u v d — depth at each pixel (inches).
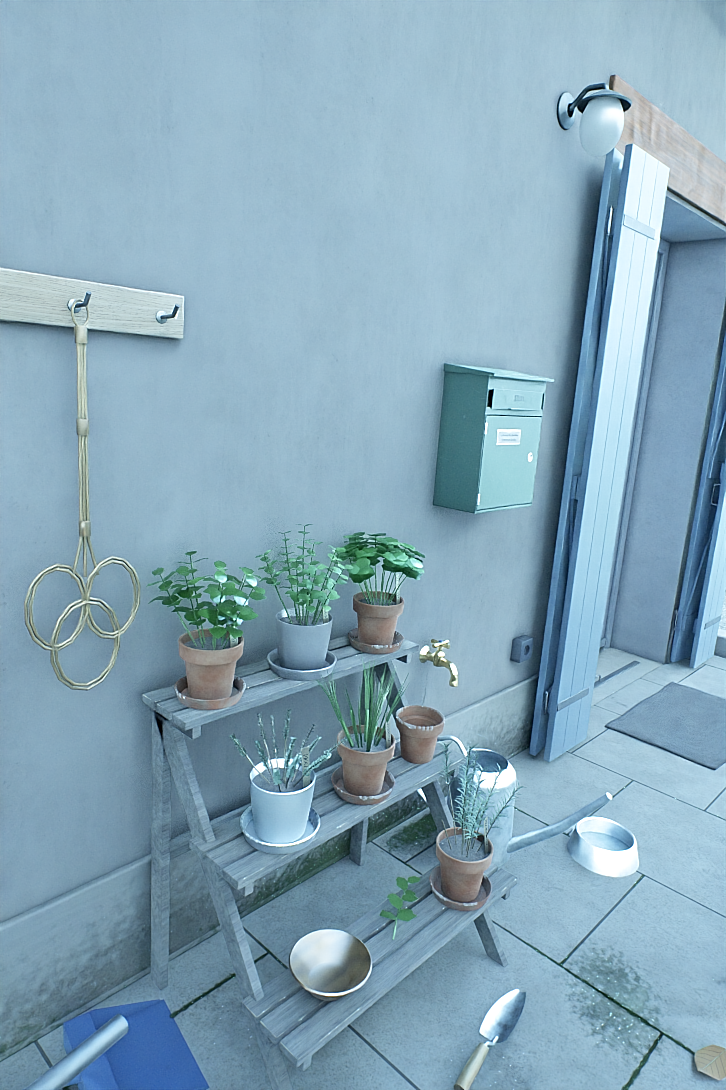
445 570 86.27
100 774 57.36
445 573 86.40
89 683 52.98
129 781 59.49
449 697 92.46
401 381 74.01
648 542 149.54
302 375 64.34
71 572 50.26
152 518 56.23
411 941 58.79
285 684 61.27
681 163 108.56
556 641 104.21
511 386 78.17
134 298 50.93
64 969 57.77
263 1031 50.40
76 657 53.89
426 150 70.07
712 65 111.49
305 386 64.85
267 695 59.00
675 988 66.78
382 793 62.51
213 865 52.73
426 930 60.10
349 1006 52.25
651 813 95.08
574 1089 56.33
